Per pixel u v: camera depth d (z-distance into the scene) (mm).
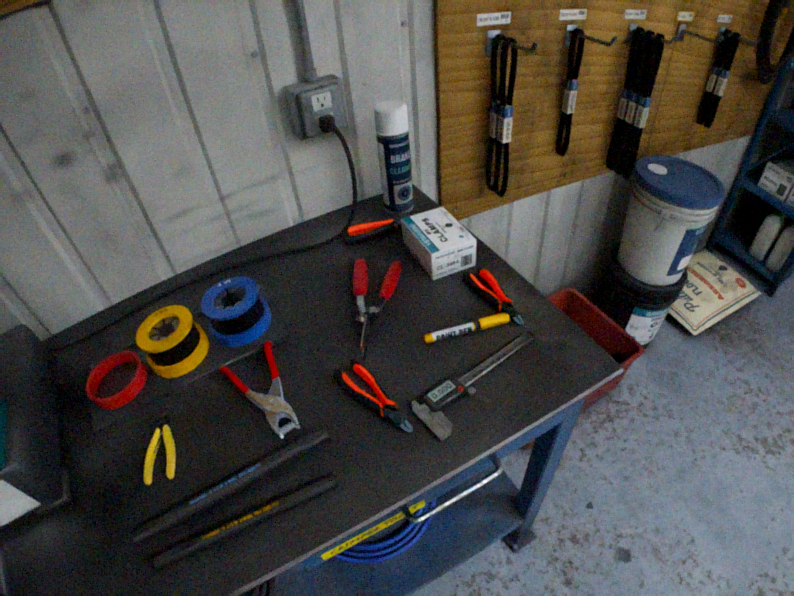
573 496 1472
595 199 1502
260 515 532
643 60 1033
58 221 647
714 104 1334
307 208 950
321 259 858
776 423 1635
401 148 833
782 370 1802
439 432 619
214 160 756
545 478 998
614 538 1381
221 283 709
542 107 1073
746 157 1858
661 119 1351
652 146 1430
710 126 1410
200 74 633
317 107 744
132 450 600
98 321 767
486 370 684
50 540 506
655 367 1804
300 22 642
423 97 906
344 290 802
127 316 773
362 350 665
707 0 1056
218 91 672
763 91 1552
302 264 850
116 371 678
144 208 734
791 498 1438
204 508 540
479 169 1118
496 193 1132
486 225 1307
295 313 768
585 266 1772
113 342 732
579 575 1313
